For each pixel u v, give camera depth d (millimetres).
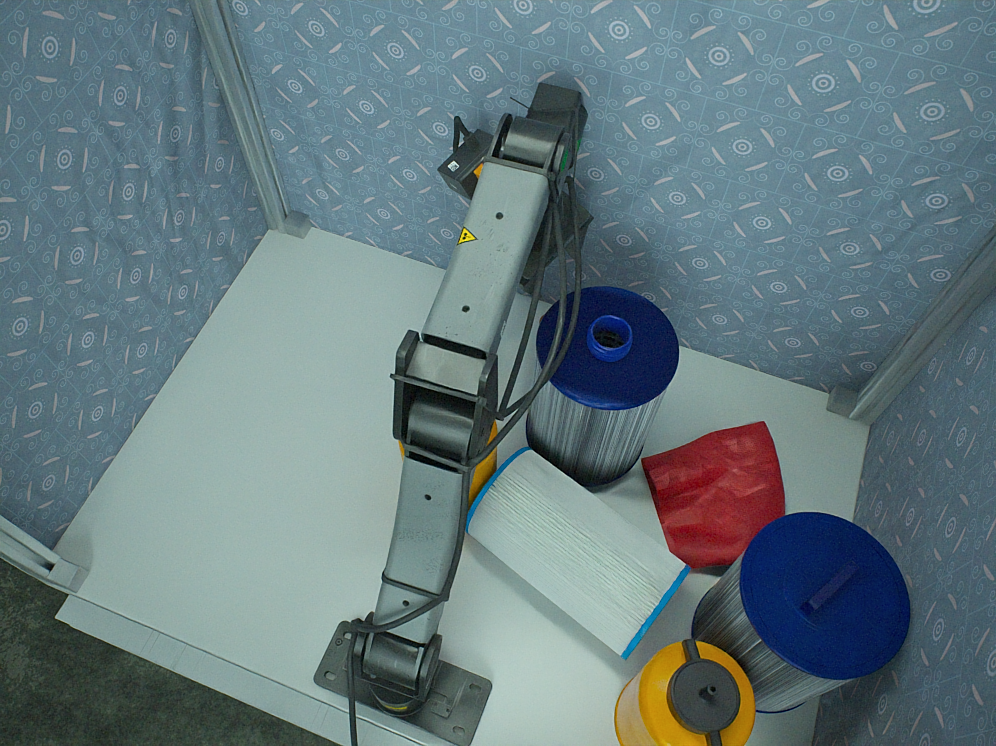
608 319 873
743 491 1023
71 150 827
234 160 1109
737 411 1113
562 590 901
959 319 886
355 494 1048
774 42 735
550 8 791
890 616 745
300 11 911
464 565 1005
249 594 984
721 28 743
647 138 878
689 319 1108
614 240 1032
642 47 789
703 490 1031
